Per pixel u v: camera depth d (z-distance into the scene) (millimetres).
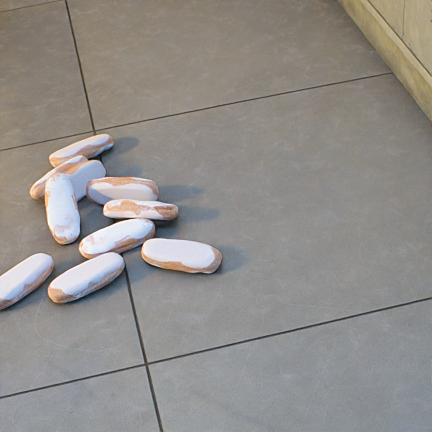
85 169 1426
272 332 1191
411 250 1288
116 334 1212
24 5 2007
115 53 1796
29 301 1275
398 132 1510
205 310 1232
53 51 1827
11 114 1657
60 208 1354
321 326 1192
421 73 1484
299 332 1187
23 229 1398
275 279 1266
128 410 1113
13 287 1255
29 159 1541
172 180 1460
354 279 1253
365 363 1138
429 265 1262
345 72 1668
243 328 1201
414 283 1238
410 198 1376
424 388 1100
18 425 1109
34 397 1141
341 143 1498
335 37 1772
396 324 1183
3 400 1141
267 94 1632
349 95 1608
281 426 1076
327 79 1654
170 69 1729
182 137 1550
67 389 1147
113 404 1122
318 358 1151
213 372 1148
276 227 1350
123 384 1145
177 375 1149
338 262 1282
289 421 1080
